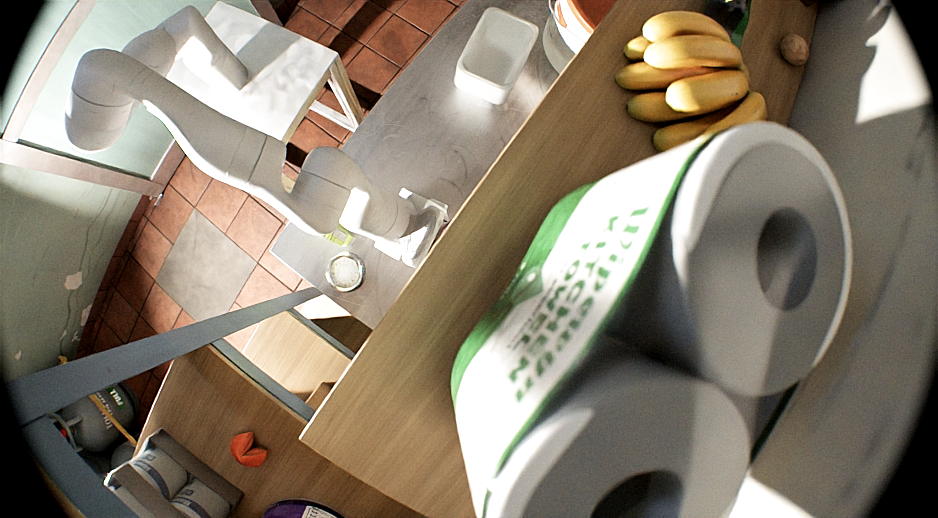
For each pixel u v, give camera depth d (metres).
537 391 0.156
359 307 0.913
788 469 0.180
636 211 0.173
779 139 0.142
